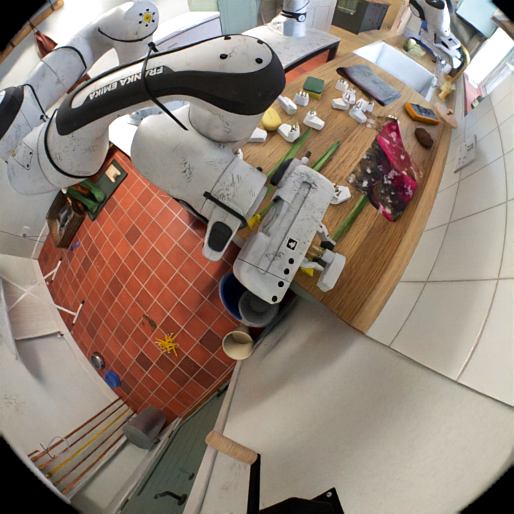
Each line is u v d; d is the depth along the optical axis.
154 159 0.174
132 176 1.447
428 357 0.170
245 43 0.108
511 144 0.142
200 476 0.245
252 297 1.148
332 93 0.532
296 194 0.257
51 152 0.112
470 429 0.052
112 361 1.165
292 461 0.191
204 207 0.209
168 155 0.175
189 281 1.309
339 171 0.475
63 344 1.005
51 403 0.458
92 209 1.333
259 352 0.972
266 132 0.492
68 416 0.506
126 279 1.297
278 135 0.491
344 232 0.447
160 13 0.751
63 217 1.253
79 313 1.223
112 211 1.390
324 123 0.503
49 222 1.236
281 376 0.529
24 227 0.968
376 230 0.450
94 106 0.098
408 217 0.459
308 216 0.260
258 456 0.158
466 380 0.097
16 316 0.610
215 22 0.930
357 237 0.446
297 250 0.255
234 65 0.112
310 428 0.245
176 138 0.176
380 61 0.855
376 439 0.136
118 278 1.295
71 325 1.191
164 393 1.144
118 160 1.483
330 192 0.274
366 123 0.505
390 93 0.534
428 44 0.302
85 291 1.261
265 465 0.213
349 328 0.432
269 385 0.539
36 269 1.193
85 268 1.297
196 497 0.161
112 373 1.117
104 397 0.968
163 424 1.020
